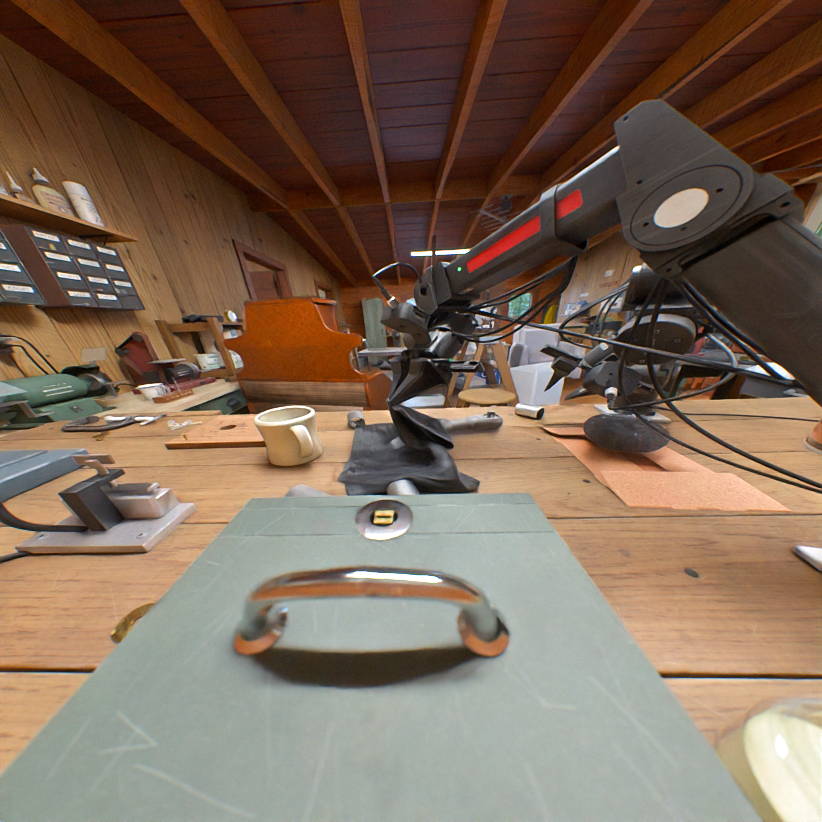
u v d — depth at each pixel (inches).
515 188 94.24
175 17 37.26
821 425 13.90
